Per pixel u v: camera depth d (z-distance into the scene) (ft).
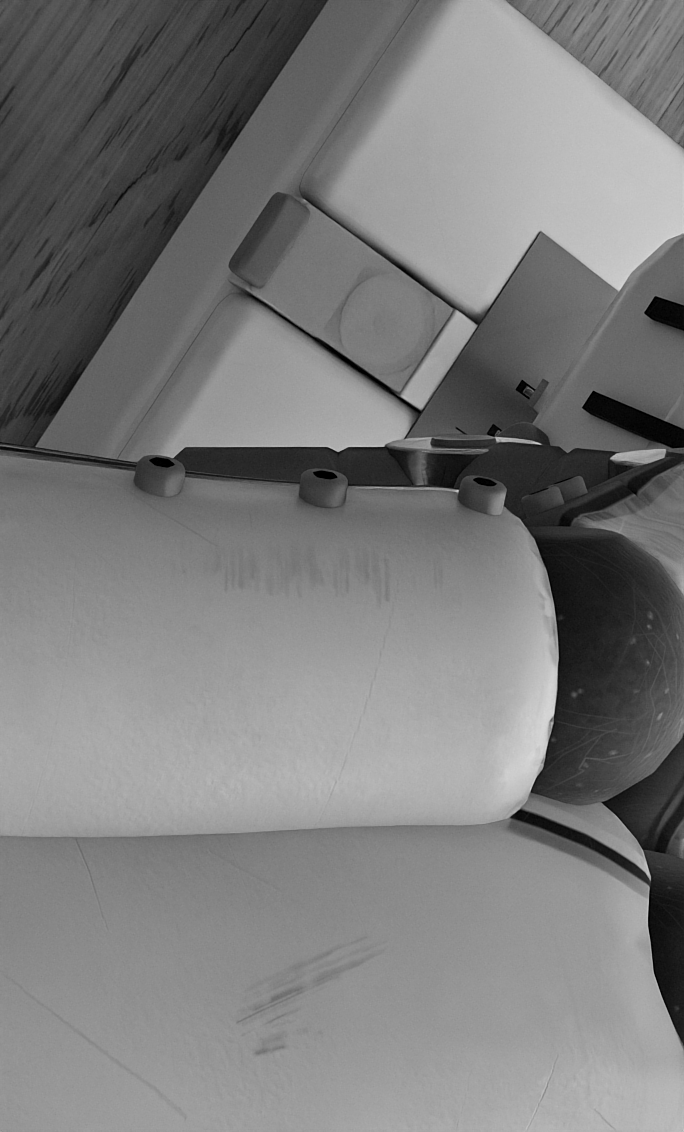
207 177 1.896
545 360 1.765
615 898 0.404
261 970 0.367
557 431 1.407
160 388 1.714
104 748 0.359
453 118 1.678
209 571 0.367
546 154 1.716
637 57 2.022
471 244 1.713
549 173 1.722
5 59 1.801
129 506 0.371
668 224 1.775
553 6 1.975
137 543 0.366
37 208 1.847
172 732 0.361
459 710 0.376
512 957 0.385
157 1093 0.357
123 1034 0.356
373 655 0.371
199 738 0.363
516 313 1.743
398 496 0.394
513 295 1.738
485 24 1.666
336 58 1.750
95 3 1.816
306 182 1.673
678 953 0.411
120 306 1.899
